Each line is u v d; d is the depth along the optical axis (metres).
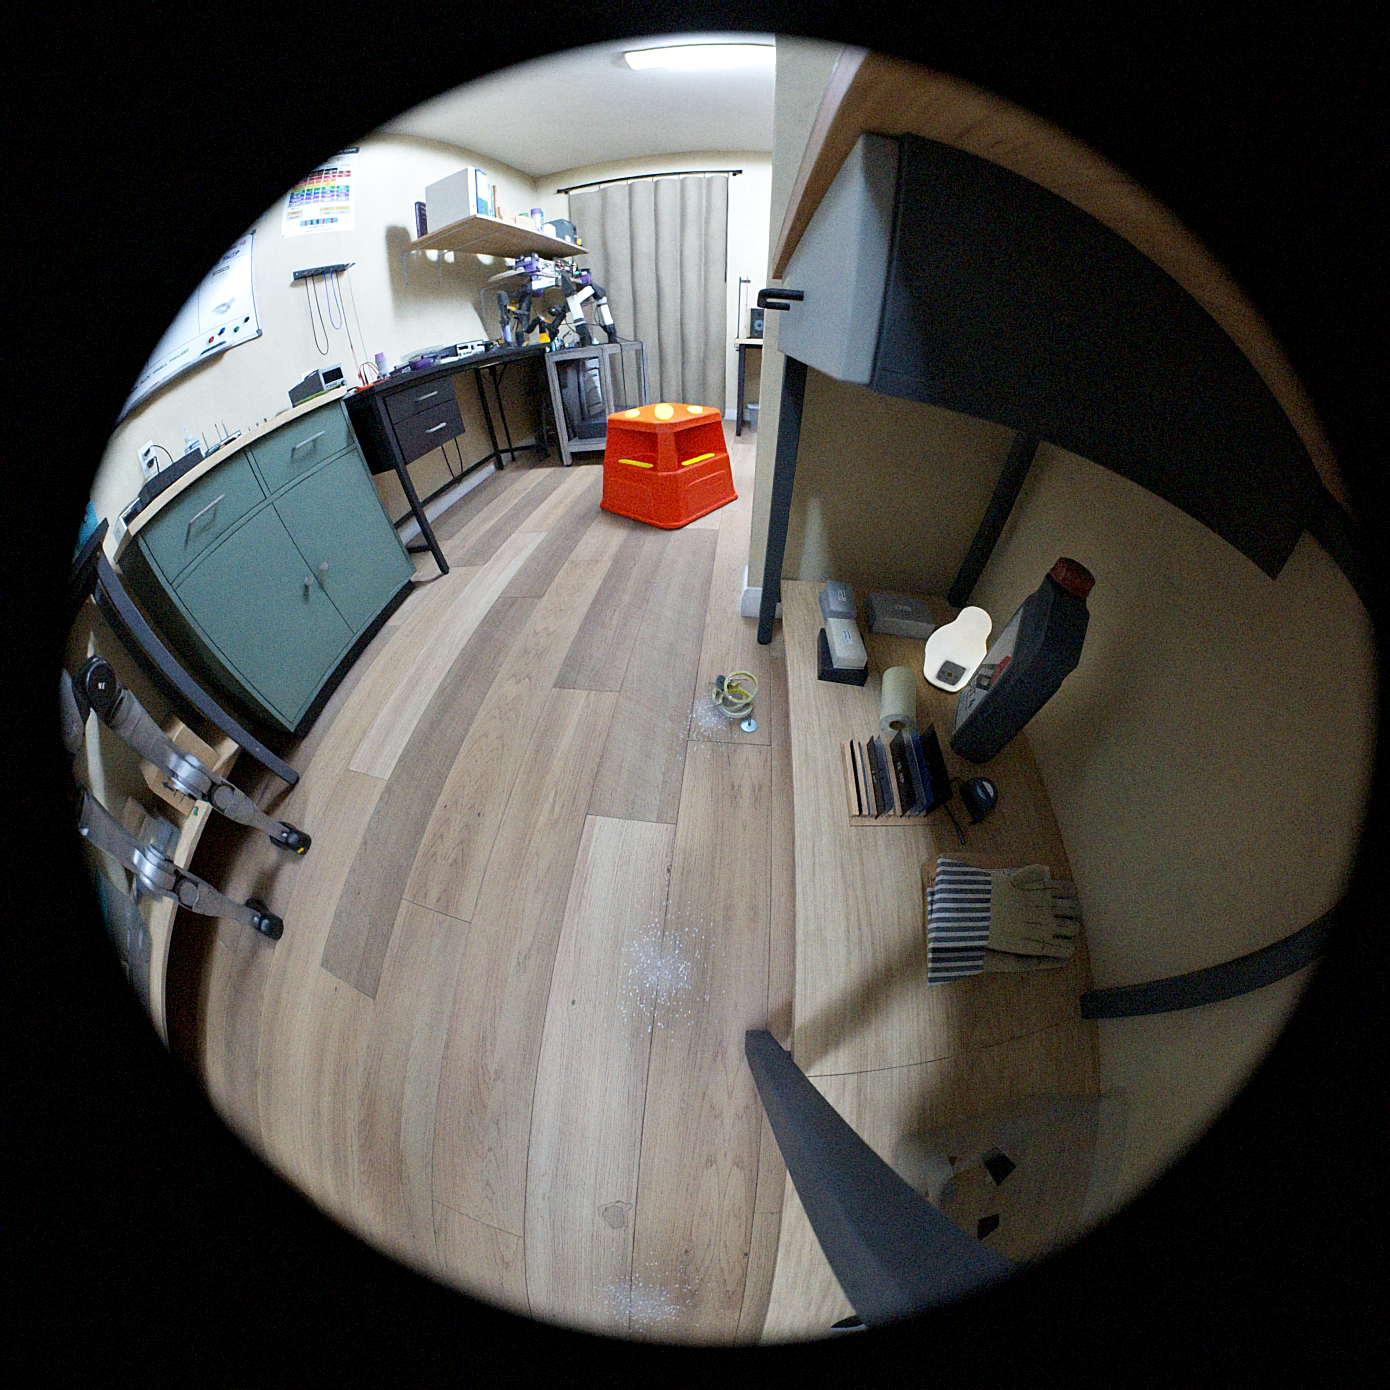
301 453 0.602
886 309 0.114
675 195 1.425
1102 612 0.471
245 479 0.448
